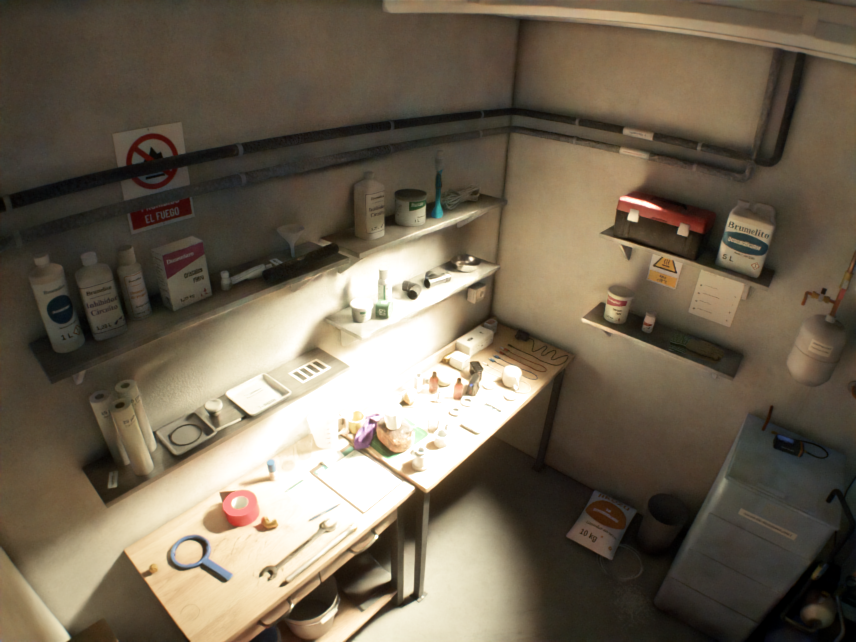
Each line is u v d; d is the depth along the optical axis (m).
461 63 2.116
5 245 1.017
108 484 1.370
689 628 2.297
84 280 1.127
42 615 1.259
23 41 0.924
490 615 2.392
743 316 2.171
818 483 1.849
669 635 2.271
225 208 1.525
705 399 2.438
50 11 0.941
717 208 2.079
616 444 2.902
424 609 2.411
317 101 1.637
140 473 1.411
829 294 1.883
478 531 2.847
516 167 2.659
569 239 2.620
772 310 2.072
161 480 1.678
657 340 2.316
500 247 2.925
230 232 1.571
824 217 1.796
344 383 2.296
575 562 2.672
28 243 1.103
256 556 1.671
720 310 2.231
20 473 1.255
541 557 2.700
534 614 2.399
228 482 1.940
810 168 1.767
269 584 1.582
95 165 1.171
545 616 2.388
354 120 1.791
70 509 1.419
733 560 2.019
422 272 2.456
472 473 3.241
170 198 1.317
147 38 1.144
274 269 1.532
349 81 1.705
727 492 1.936
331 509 1.874
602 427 2.924
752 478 1.888
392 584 2.339
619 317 2.413
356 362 2.310
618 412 2.814
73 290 1.238
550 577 2.589
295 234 1.636
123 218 1.283
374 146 1.916
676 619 2.347
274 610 1.594
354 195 1.818
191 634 1.395
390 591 2.327
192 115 1.328
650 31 1.963
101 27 1.045
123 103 1.167
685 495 2.709
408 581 2.547
